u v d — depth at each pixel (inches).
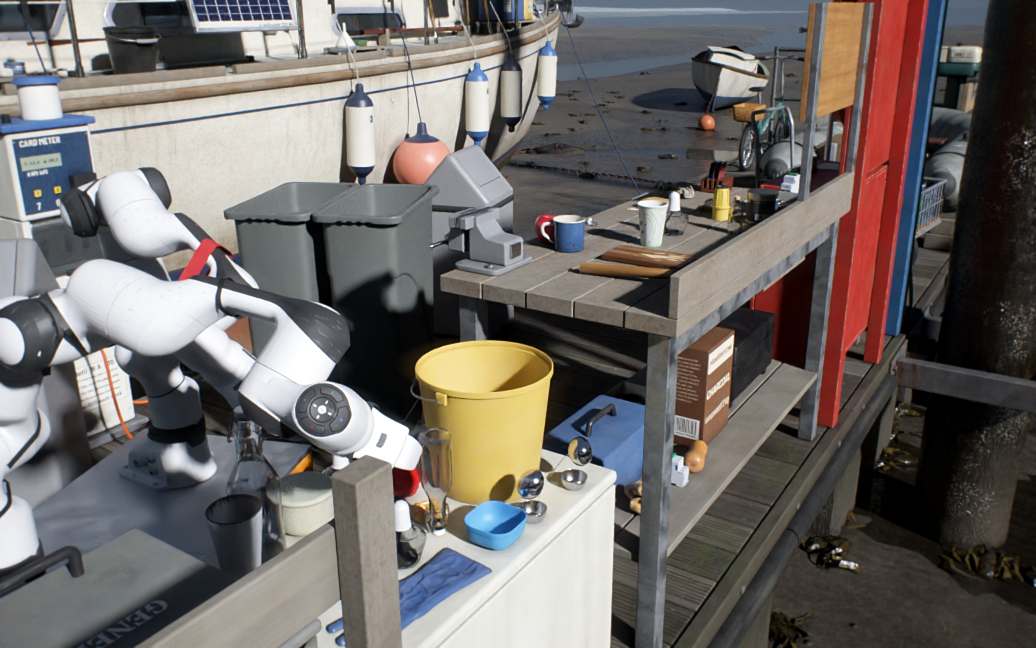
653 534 77.12
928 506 164.30
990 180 143.38
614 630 84.72
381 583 40.44
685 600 88.95
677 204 94.22
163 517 74.54
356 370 108.66
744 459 95.68
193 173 152.10
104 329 48.89
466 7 221.72
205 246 64.55
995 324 148.24
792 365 120.52
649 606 79.51
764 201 98.01
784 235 89.81
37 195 109.85
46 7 144.92
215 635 34.67
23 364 49.25
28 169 108.75
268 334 109.09
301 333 46.45
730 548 97.39
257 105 159.03
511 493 67.26
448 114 211.49
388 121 191.04
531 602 63.09
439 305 159.73
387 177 199.93
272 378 45.73
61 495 78.14
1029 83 136.33
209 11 145.02
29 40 142.44
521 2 257.75
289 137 167.32
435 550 61.62
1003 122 140.05
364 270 103.80
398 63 188.64
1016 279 145.12
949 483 159.71
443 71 204.40
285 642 41.62
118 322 48.19
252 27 151.38
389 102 189.47
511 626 61.15
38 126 108.35
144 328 47.94
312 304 47.32
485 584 57.91
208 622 34.25
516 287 77.79
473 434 64.53
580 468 72.43
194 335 49.98
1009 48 137.30
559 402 134.39
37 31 143.39
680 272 69.09
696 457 91.86
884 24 119.97
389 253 102.89
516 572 60.51
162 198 72.60
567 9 341.53
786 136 353.15
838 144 218.12
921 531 166.71
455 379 72.71
